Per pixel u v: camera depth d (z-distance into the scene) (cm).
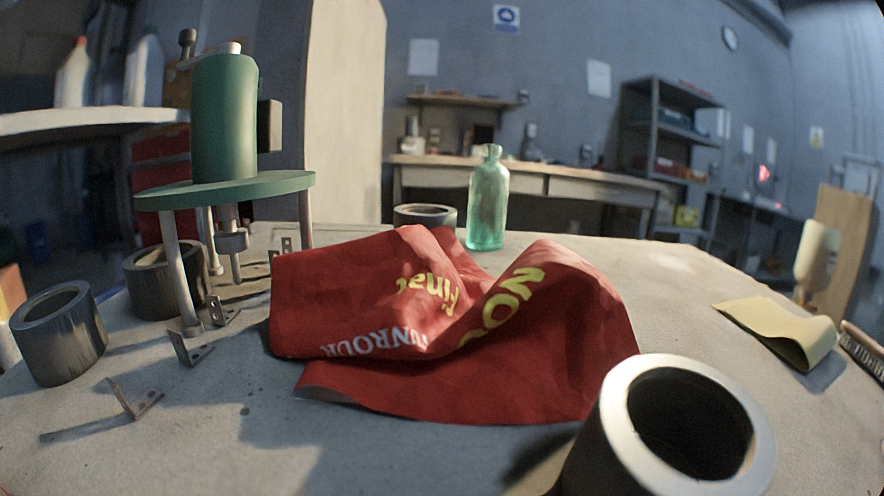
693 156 208.6
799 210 186.4
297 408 16.0
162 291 21.4
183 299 19.9
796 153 179.2
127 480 7.1
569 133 212.2
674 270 42.1
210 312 22.4
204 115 20.2
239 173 23.9
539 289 20.5
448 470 12.9
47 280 130.2
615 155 215.2
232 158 22.9
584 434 11.1
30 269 137.1
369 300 22.5
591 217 233.2
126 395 12.4
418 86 195.4
